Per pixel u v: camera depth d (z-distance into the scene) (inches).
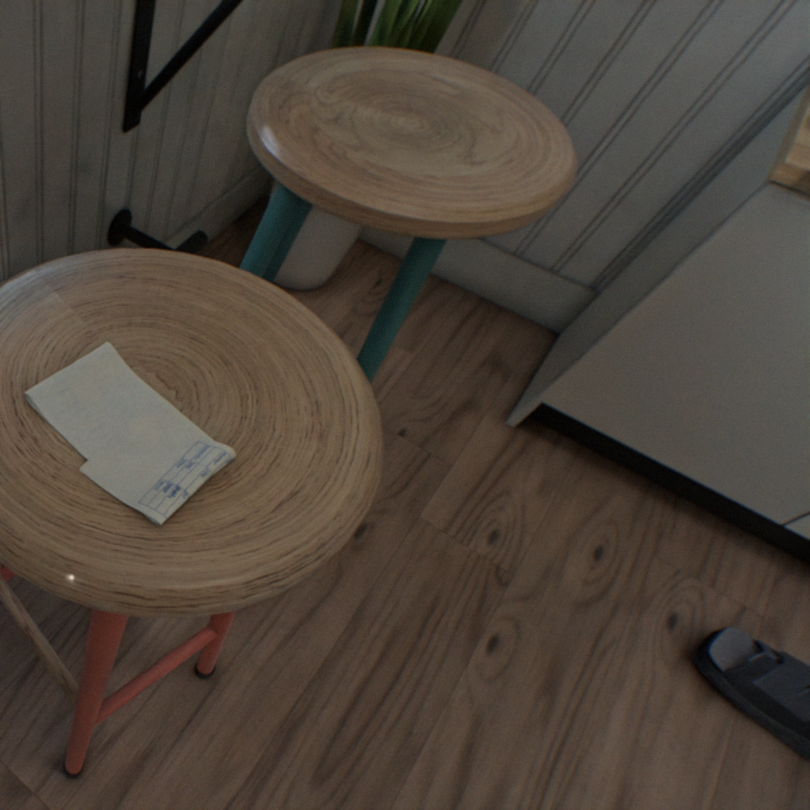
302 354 17.21
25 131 31.76
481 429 47.37
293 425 15.92
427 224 21.09
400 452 46.12
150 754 34.83
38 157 33.73
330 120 23.79
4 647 37.95
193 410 16.22
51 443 15.54
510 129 23.60
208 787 33.97
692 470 40.26
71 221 39.78
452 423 47.64
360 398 16.35
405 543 42.10
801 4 34.13
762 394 35.23
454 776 34.41
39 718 35.78
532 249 50.52
